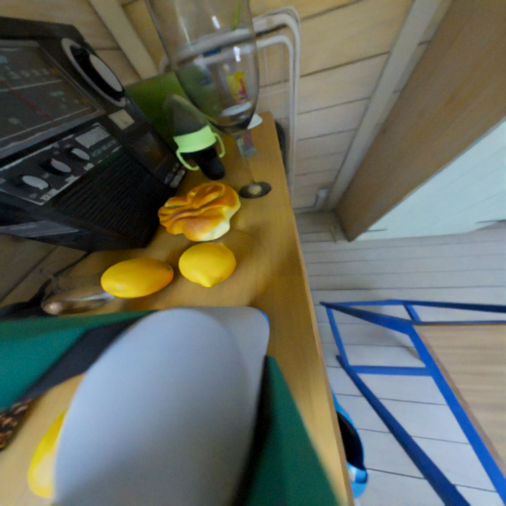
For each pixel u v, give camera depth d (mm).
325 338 779
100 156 175
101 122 181
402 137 553
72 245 200
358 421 600
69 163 148
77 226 148
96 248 214
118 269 129
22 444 116
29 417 125
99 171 171
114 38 410
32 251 235
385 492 502
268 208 225
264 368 51
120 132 203
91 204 160
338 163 832
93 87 176
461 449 521
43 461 65
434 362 207
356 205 925
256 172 296
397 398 615
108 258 228
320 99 556
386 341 726
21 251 225
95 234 168
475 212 670
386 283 877
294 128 622
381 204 704
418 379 635
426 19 385
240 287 158
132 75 454
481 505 460
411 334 237
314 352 115
